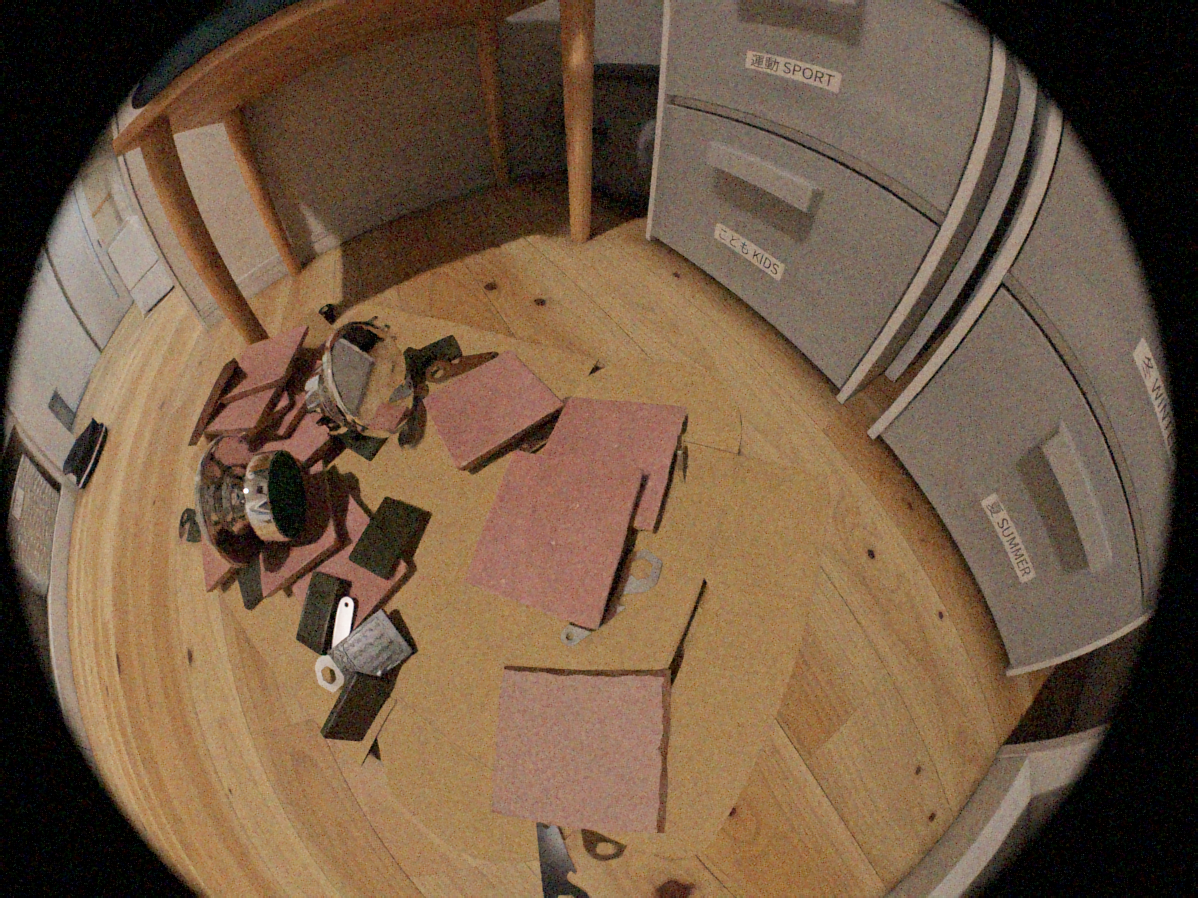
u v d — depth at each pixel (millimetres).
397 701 195
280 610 226
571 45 231
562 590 205
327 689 186
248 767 143
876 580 249
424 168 562
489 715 183
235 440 205
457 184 630
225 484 182
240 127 213
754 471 239
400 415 298
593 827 122
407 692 198
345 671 192
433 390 341
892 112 130
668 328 397
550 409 293
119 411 395
